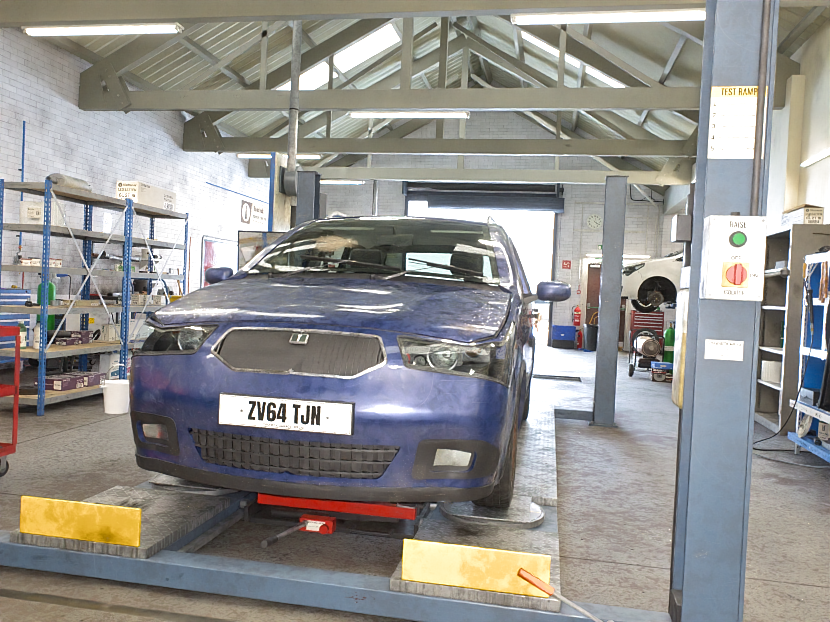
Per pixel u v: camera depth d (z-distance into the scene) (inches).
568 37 434.79
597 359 258.18
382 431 103.62
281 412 104.22
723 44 85.76
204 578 100.96
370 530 128.60
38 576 106.73
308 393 104.54
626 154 429.40
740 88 85.45
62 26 249.16
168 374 112.60
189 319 117.53
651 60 419.74
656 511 154.89
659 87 322.30
